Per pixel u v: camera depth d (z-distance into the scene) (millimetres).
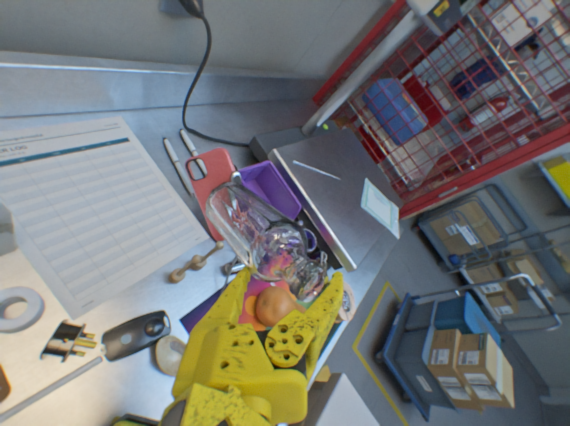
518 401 2738
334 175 656
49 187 349
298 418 130
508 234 2759
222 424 99
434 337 1630
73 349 295
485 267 2761
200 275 419
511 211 2701
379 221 686
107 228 369
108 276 344
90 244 348
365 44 847
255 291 465
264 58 672
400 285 2365
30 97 351
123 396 302
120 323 330
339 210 599
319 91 1003
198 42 503
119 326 319
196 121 565
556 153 2354
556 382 3079
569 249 2551
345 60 903
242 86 628
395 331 1776
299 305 467
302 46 727
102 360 299
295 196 565
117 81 409
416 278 2598
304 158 608
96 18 363
